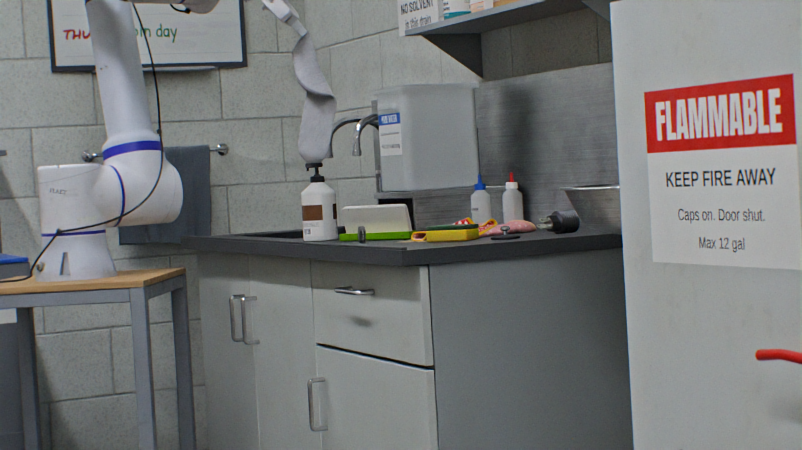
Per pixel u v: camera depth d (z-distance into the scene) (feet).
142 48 15.966
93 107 15.816
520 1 11.052
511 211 12.429
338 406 11.358
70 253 12.702
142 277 12.526
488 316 10.091
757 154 7.084
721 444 7.494
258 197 16.527
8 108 15.478
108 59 13.314
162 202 13.177
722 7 7.253
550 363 10.277
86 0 13.476
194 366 16.261
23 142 15.539
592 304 10.402
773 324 7.064
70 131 15.725
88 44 15.744
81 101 15.767
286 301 12.233
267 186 16.566
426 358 9.923
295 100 16.685
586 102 11.457
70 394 15.746
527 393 10.210
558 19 11.838
